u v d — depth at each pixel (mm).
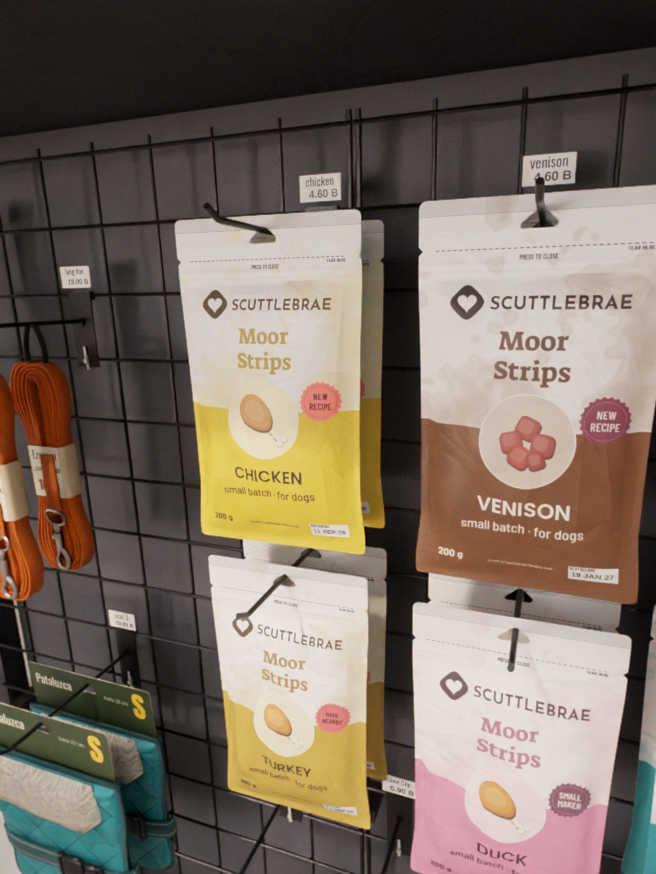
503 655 462
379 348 521
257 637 565
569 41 483
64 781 672
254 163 644
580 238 374
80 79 542
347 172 563
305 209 638
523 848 477
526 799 465
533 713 454
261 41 465
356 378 468
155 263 719
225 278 484
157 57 493
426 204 403
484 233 394
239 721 591
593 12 429
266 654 562
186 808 955
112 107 634
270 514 514
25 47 464
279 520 515
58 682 774
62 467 659
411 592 712
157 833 776
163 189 690
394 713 766
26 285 796
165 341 742
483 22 441
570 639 440
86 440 829
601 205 366
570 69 523
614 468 391
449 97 562
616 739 448
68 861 713
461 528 437
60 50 472
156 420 778
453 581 532
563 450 390
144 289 734
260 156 640
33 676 789
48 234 699
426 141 579
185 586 835
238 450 496
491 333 399
